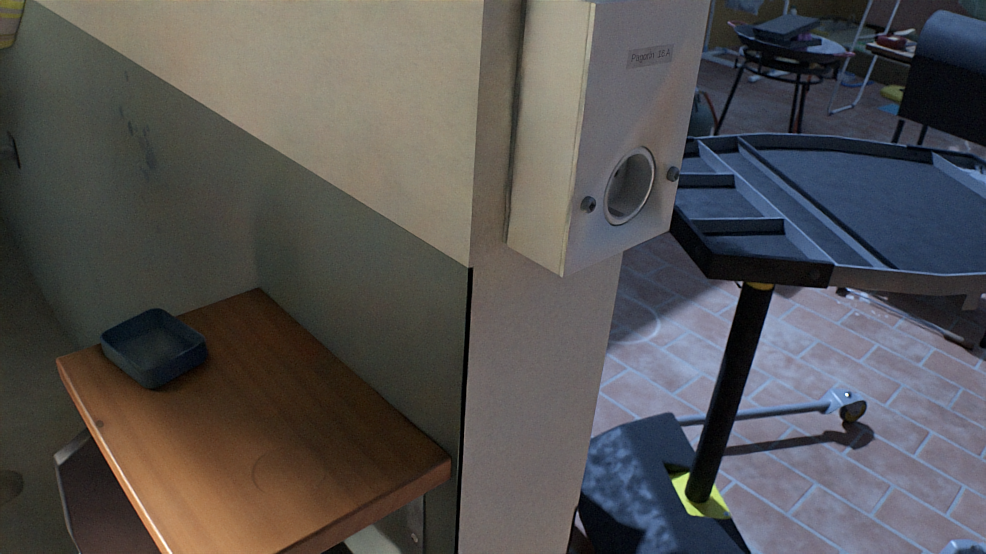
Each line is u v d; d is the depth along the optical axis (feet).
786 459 5.507
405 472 1.604
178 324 1.912
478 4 1.161
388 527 2.060
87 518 2.475
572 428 1.964
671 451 4.955
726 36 18.360
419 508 1.853
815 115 13.777
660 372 6.374
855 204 3.771
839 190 3.923
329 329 1.930
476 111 1.245
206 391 1.775
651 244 8.453
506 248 1.453
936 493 5.231
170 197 2.621
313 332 2.012
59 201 4.485
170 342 1.918
